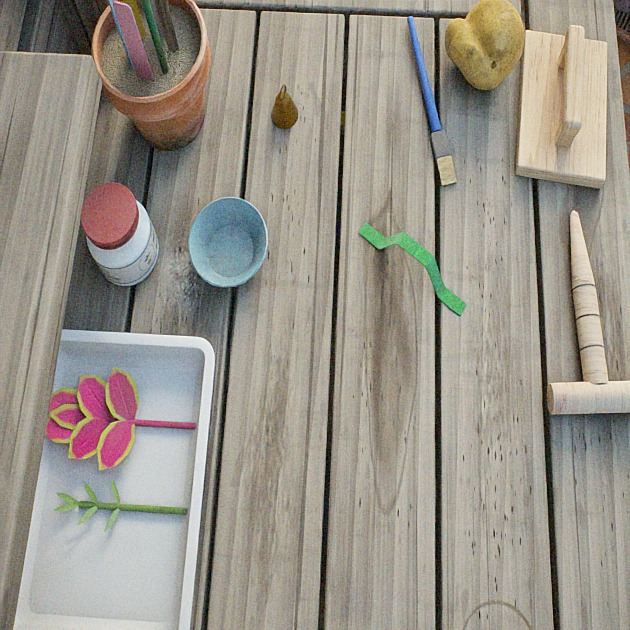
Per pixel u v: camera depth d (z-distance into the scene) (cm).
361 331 70.2
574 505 64.9
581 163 73.5
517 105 77.6
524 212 73.8
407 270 72.0
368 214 74.0
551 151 74.0
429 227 73.4
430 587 62.9
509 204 74.1
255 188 75.1
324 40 80.6
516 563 63.4
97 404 67.1
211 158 76.2
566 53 73.3
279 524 64.8
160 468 66.0
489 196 74.4
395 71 79.2
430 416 67.5
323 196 74.7
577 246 70.6
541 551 63.7
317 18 81.5
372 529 64.5
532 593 62.7
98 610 62.4
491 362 69.0
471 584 63.0
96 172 75.9
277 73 79.3
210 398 65.8
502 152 75.9
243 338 70.1
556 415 67.4
